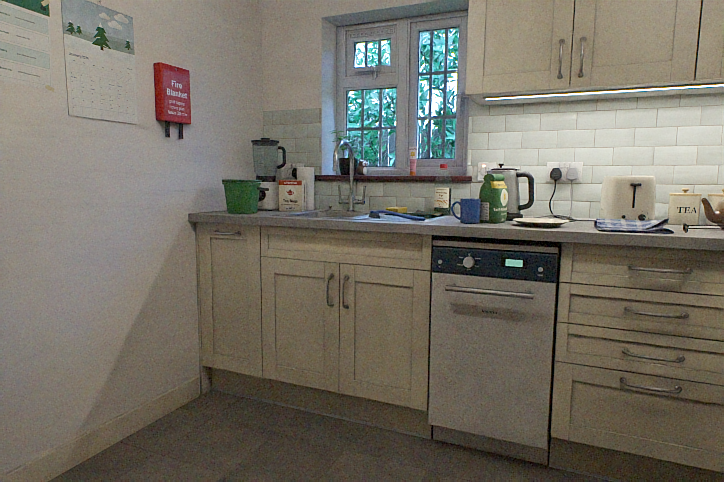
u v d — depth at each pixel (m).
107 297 1.958
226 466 1.858
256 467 1.853
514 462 1.903
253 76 2.728
